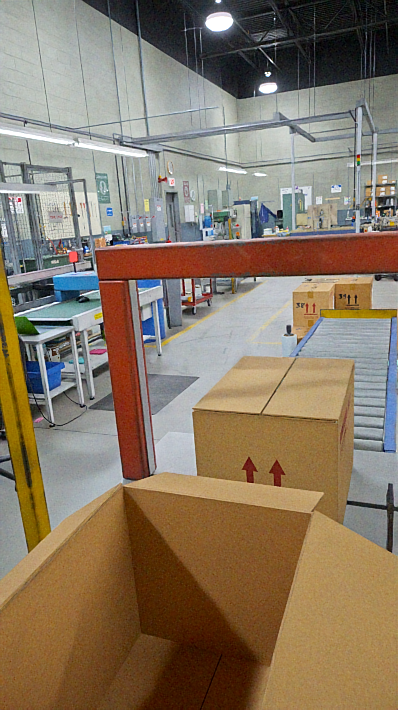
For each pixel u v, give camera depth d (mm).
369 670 493
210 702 743
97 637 742
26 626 594
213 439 1073
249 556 747
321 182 19002
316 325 3385
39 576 612
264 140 19310
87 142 8440
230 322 6718
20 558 2238
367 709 456
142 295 4844
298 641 492
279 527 715
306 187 19224
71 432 3543
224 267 1128
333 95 18062
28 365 4004
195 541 776
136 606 854
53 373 3800
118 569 792
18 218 7681
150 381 4497
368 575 612
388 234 993
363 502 1221
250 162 19588
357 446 1537
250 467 1060
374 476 1329
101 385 4513
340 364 1290
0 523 2514
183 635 840
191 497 755
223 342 5705
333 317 3655
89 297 4878
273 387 1158
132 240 10619
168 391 4204
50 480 2898
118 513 786
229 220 8723
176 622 837
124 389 1318
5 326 1012
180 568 802
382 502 1213
